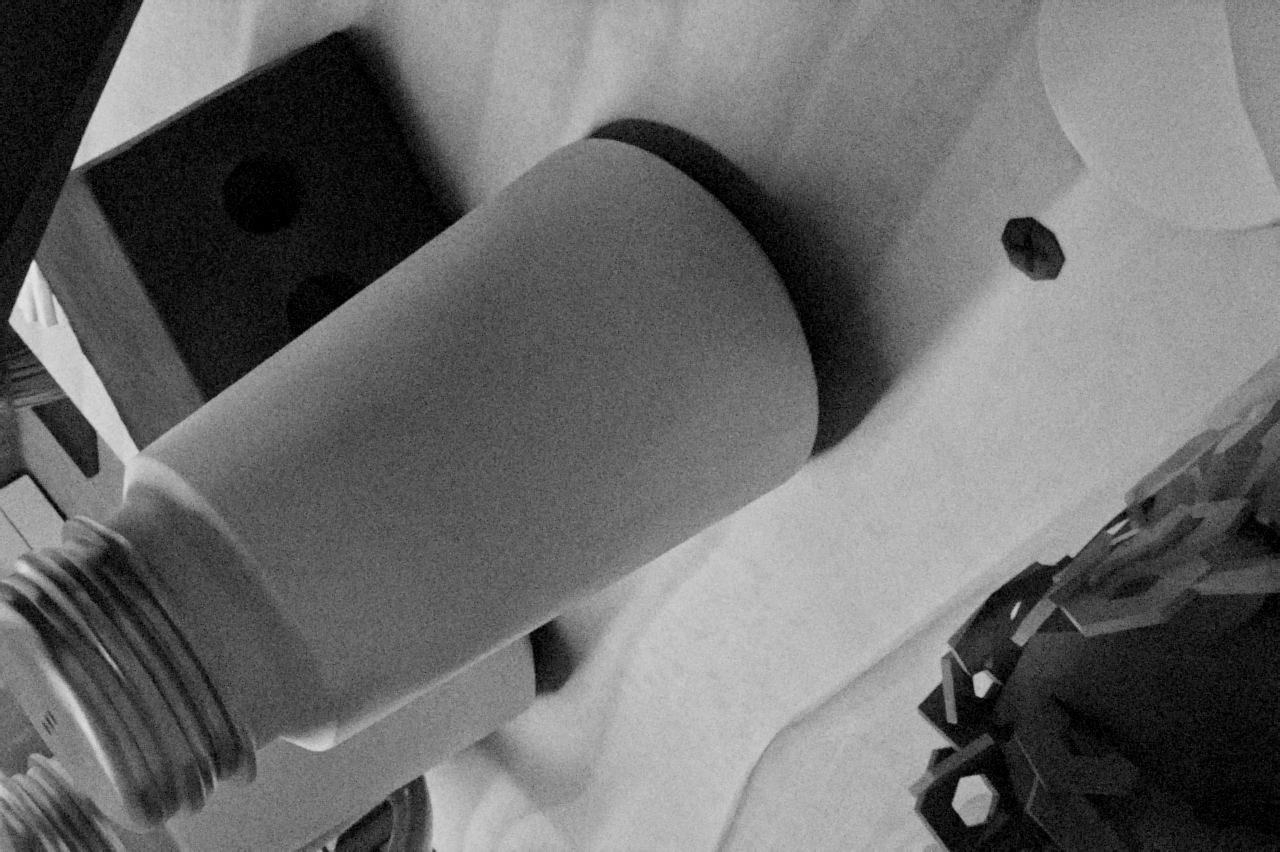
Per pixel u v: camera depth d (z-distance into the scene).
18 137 0.235
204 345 0.314
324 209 0.321
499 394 0.243
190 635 0.231
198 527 0.238
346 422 0.241
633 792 0.402
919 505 0.265
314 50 0.319
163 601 0.232
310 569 0.234
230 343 0.316
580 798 0.428
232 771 0.245
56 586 0.234
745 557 0.311
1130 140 0.184
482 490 0.241
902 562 0.276
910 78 0.221
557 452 0.244
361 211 0.324
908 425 0.257
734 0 0.239
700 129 0.259
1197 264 0.202
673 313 0.249
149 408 0.343
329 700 0.240
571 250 0.252
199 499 0.237
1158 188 0.185
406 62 0.313
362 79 0.323
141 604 0.234
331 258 0.322
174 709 0.232
